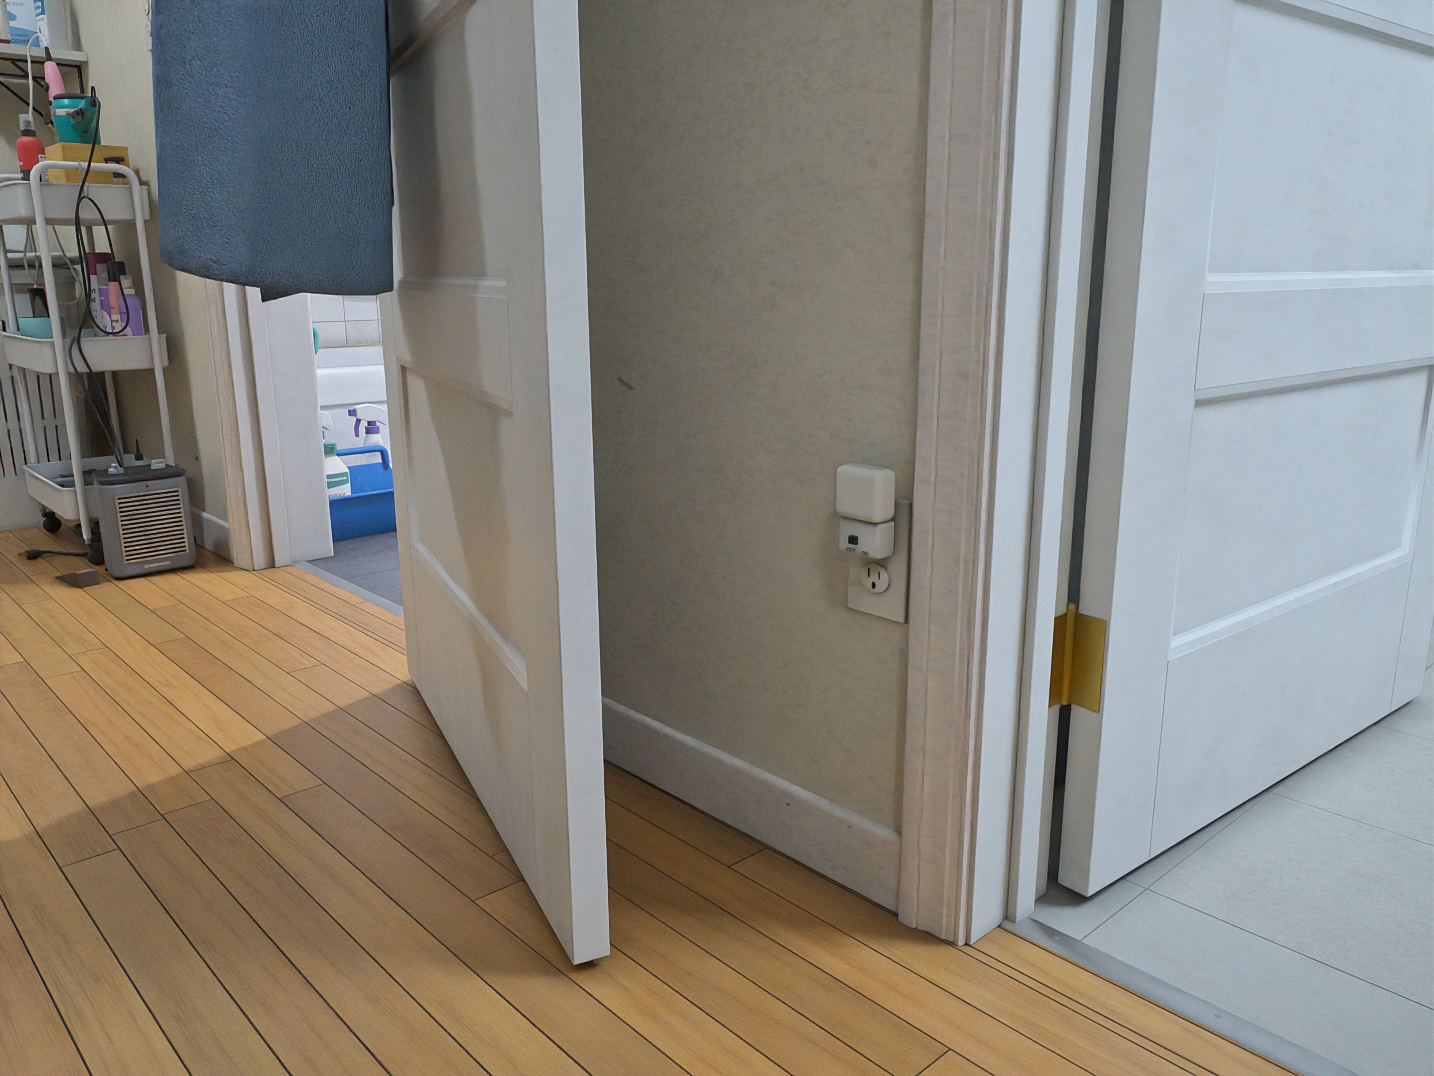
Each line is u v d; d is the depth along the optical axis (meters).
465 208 1.068
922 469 0.943
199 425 2.392
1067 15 0.858
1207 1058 0.869
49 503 2.395
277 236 1.145
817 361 1.034
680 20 1.093
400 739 1.464
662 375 1.205
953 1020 0.914
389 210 1.148
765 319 1.075
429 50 1.135
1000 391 0.893
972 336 0.893
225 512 2.360
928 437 0.932
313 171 1.127
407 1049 0.883
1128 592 1.011
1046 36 0.851
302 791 1.320
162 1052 0.882
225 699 1.603
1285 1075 0.850
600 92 1.203
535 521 0.921
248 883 1.123
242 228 1.143
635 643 1.326
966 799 0.979
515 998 0.944
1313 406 1.204
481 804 1.286
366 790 1.322
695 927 1.044
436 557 1.410
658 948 1.013
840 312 1.003
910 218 0.929
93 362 2.272
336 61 1.105
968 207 0.875
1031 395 0.924
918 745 0.998
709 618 1.214
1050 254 0.902
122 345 2.303
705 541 1.198
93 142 2.136
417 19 1.123
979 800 0.980
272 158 1.124
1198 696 1.137
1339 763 1.380
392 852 1.181
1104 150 1.158
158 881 1.128
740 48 1.040
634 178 1.184
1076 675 1.037
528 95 0.811
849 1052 0.878
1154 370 0.969
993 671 0.958
